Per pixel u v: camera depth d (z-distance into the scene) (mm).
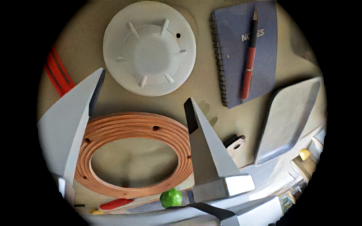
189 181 351
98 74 74
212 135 93
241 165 377
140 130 187
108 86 164
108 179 268
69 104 52
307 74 241
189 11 139
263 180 3088
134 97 181
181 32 121
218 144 90
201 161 86
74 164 52
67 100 53
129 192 277
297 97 268
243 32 155
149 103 192
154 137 204
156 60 119
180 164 260
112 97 173
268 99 250
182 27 120
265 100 249
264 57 182
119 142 219
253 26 145
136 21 107
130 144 227
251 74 181
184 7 136
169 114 212
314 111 334
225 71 180
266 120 256
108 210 354
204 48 167
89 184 231
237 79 192
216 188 69
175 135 212
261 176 2860
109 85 164
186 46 130
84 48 133
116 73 128
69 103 53
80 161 193
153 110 200
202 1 136
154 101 192
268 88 218
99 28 127
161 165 281
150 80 129
